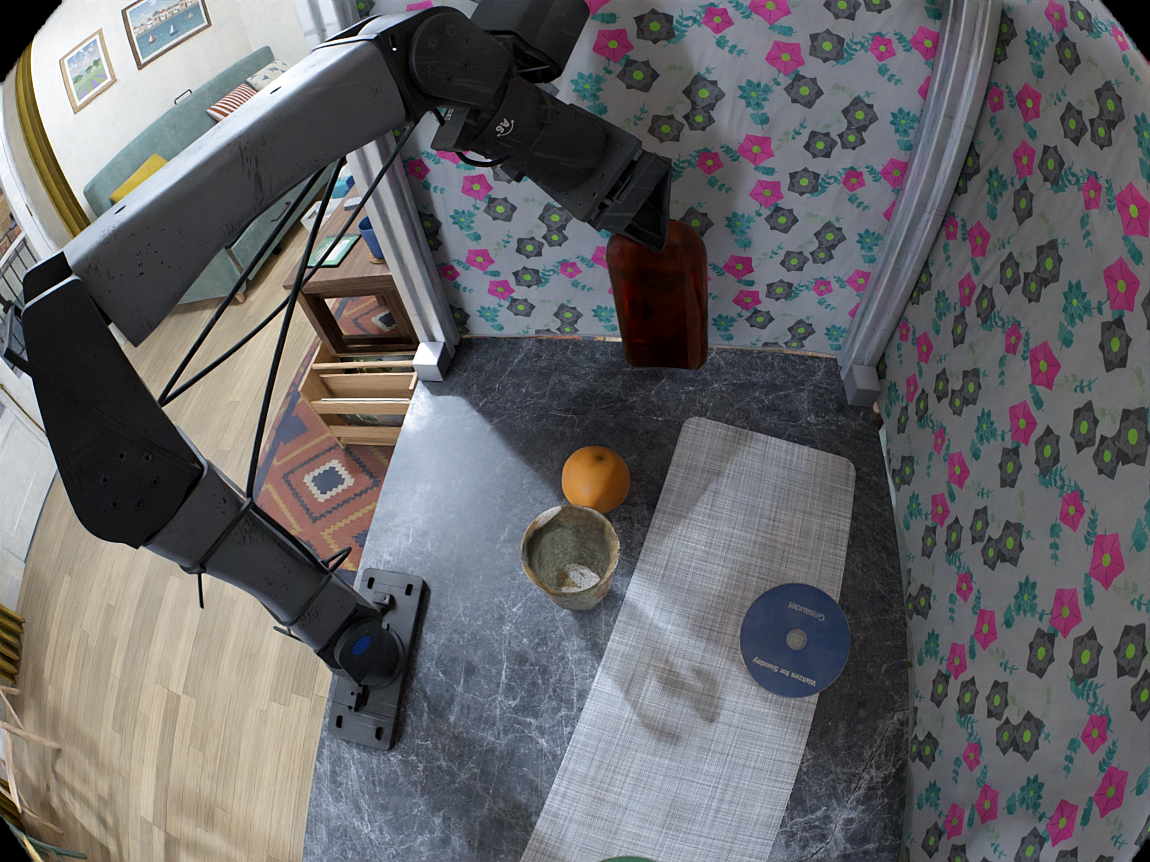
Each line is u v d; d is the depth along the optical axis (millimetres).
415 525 567
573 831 388
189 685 1128
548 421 628
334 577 365
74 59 921
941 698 363
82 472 140
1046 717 212
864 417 598
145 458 170
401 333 1528
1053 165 218
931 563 433
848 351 616
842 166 424
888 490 543
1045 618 248
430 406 655
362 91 185
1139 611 151
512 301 651
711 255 551
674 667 466
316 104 170
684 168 463
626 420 620
